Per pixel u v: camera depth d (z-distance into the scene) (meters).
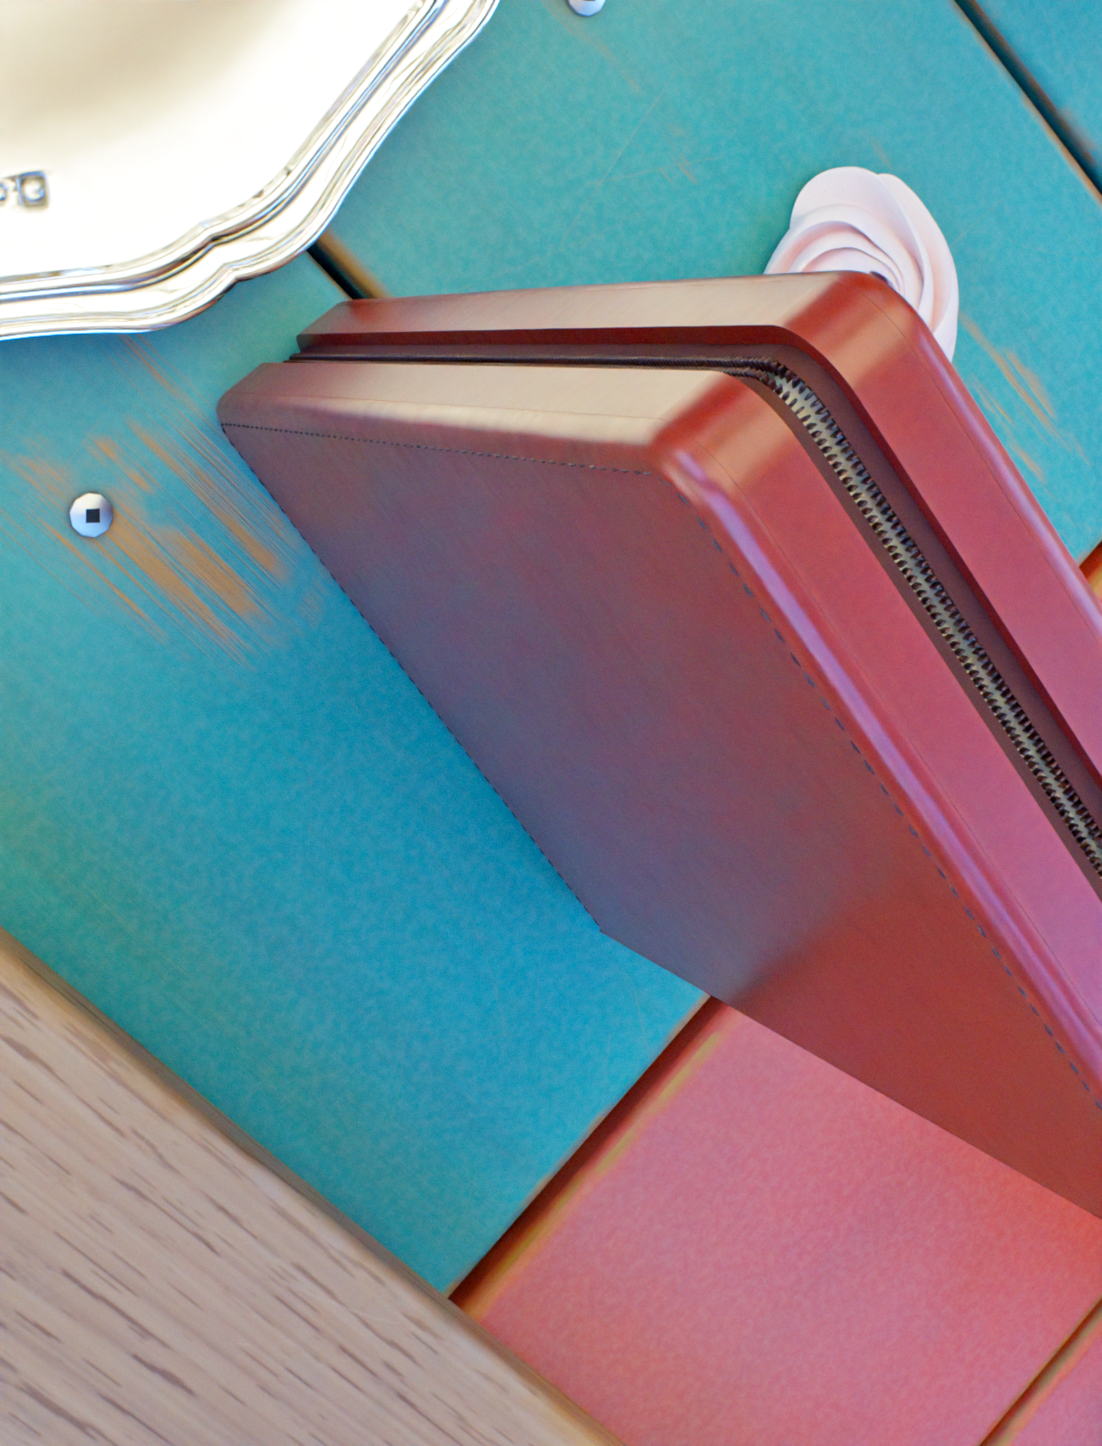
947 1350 0.530
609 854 0.406
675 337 0.276
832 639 0.249
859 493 0.251
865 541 0.252
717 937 0.382
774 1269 0.508
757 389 0.248
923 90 0.467
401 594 0.395
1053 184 0.483
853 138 0.463
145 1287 0.397
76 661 0.424
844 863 0.292
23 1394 0.393
